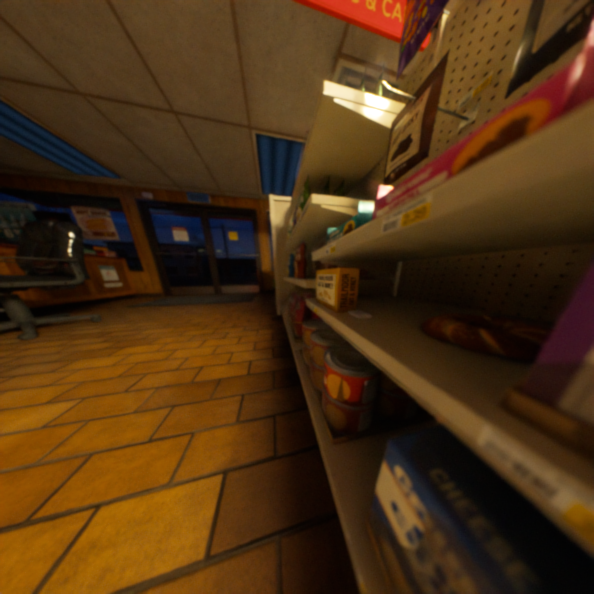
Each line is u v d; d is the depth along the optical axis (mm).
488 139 99
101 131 1402
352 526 168
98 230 2380
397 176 350
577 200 91
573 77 72
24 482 286
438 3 247
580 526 59
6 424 398
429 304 399
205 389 516
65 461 318
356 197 781
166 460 319
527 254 277
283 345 835
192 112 1243
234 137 1470
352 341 226
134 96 1131
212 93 1114
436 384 110
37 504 258
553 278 253
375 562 147
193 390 512
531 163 75
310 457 323
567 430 69
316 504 257
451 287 398
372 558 149
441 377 117
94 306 1923
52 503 259
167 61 946
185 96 1131
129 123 1330
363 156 567
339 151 544
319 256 405
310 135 492
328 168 630
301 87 1081
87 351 780
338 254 330
